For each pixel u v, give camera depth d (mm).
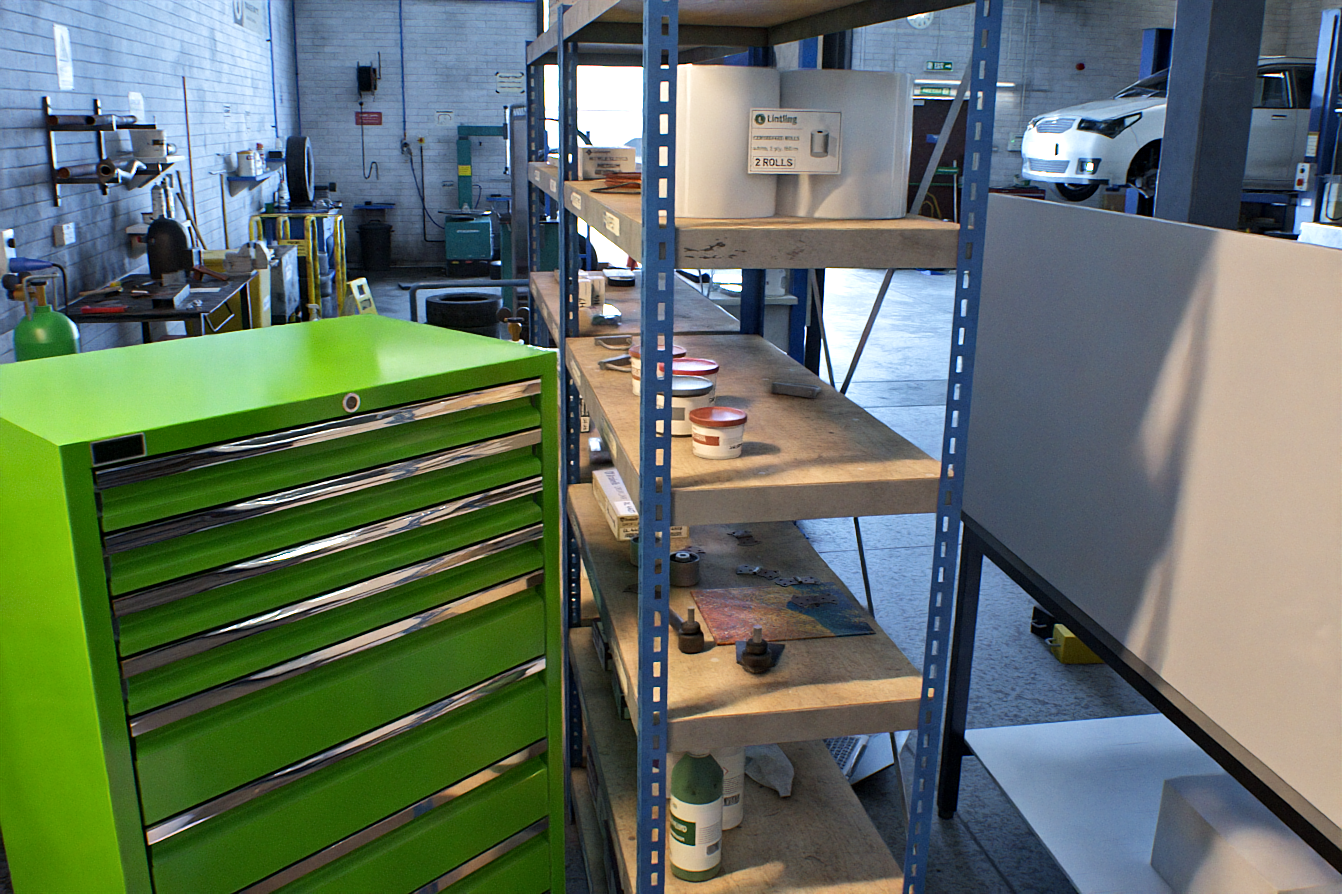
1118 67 14326
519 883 1875
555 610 1815
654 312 1427
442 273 12784
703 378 1788
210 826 1421
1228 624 1667
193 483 1319
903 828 2824
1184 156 3370
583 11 1965
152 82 6453
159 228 5580
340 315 7863
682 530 2284
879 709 1654
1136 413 1904
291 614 1443
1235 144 3334
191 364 1582
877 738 3176
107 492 1244
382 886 1647
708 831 1782
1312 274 1469
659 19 1332
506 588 1724
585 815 2622
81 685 1285
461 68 12830
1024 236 2293
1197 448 1735
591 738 2268
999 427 2437
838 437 1761
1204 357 1711
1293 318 1509
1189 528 1761
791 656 1789
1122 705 3443
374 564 1528
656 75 1349
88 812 1367
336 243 9031
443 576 1640
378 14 12503
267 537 1397
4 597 1420
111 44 5652
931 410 7009
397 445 1522
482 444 1633
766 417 1872
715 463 1616
